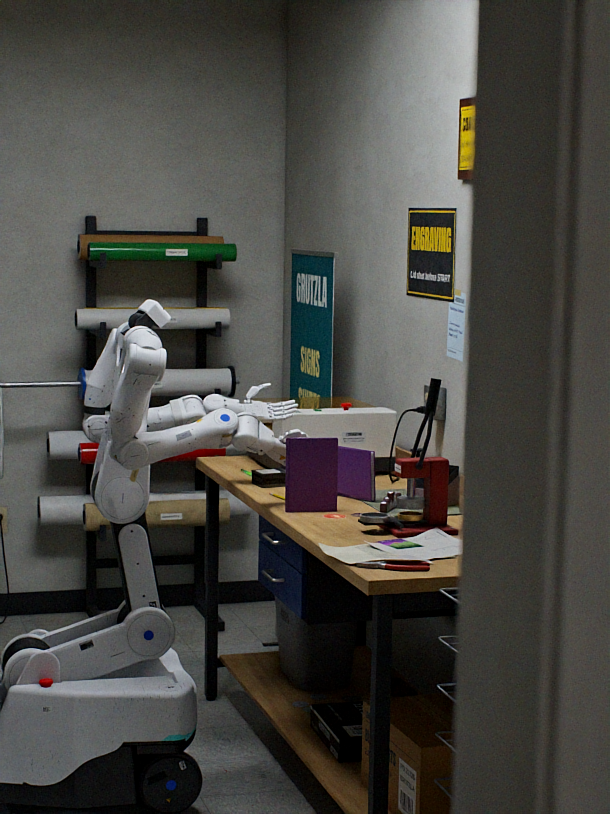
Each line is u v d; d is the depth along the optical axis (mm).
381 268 5544
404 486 4926
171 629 4545
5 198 6420
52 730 4377
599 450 820
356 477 4662
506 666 884
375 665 3704
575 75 800
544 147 823
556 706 836
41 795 4368
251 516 6893
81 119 6468
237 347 6779
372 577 3678
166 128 6574
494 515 897
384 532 4204
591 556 827
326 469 4469
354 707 4718
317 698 5016
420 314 5173
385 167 5483
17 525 6601
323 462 4465
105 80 6477
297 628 5069
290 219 6677
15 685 4431
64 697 4381
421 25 5113
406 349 5310
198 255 6352
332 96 6066
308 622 4256
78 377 6365
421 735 3966
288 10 6646
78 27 6419
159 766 4428
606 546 829
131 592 4539
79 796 4356
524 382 853
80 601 6716
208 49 6583
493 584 900
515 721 874
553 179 814
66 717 4374
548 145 819
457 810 961
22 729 4390
